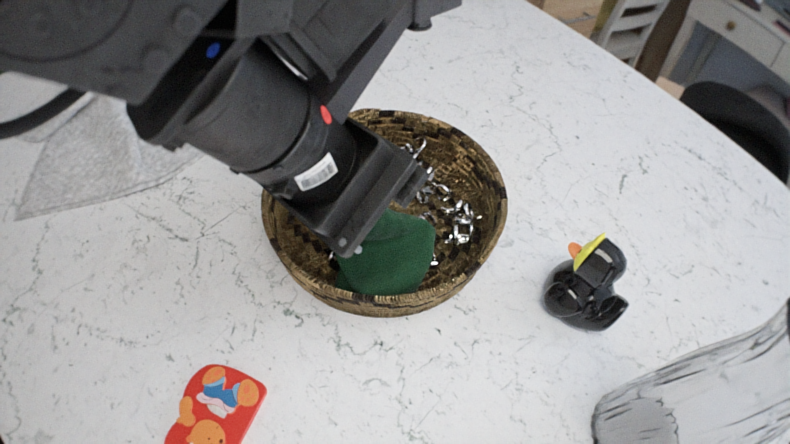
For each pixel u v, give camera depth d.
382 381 0.327
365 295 0.314
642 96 0.601
